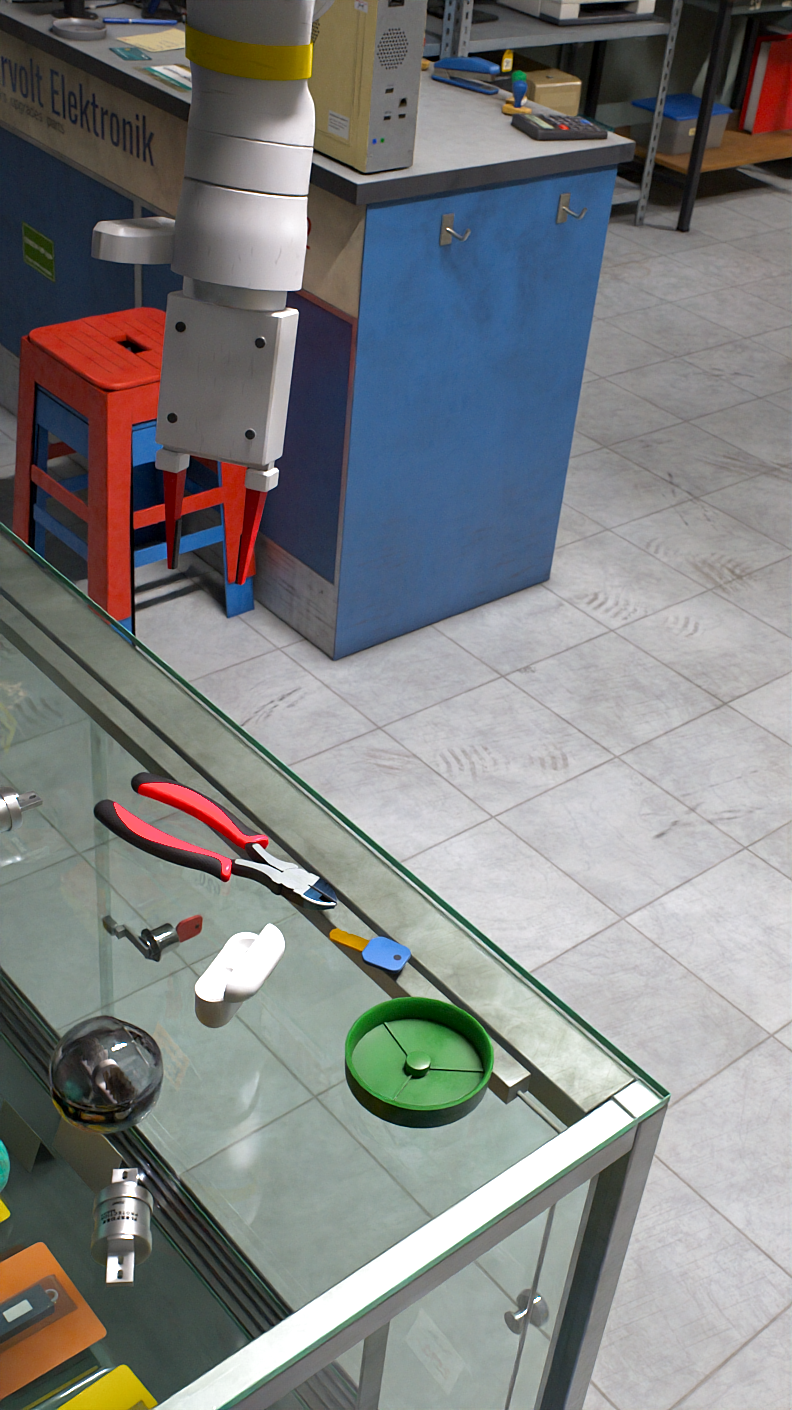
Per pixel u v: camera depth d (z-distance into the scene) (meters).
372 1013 0.905
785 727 2.908
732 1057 2.218
